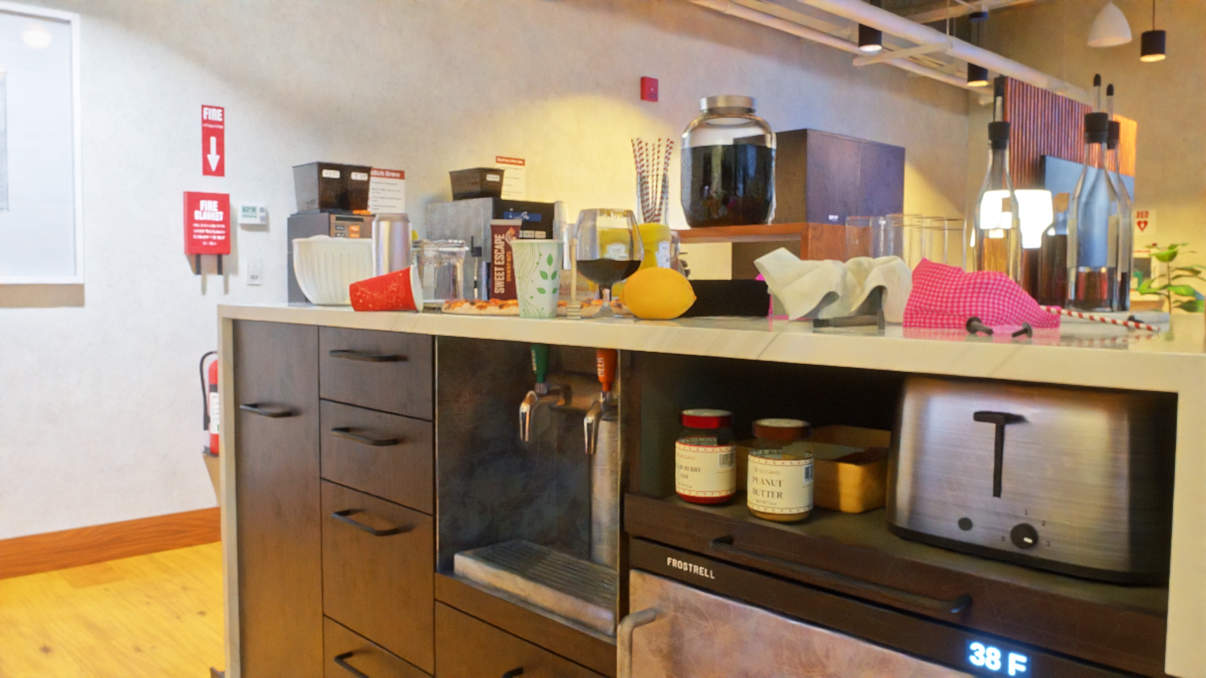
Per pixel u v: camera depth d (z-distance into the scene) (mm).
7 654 2794
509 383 1592
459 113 4815
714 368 1283
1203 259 7223
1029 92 5201
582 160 5400
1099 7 7705
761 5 5870
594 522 1458
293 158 4222
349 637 1740
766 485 1070
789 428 1063
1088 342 830
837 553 959
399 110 4578
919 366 862
